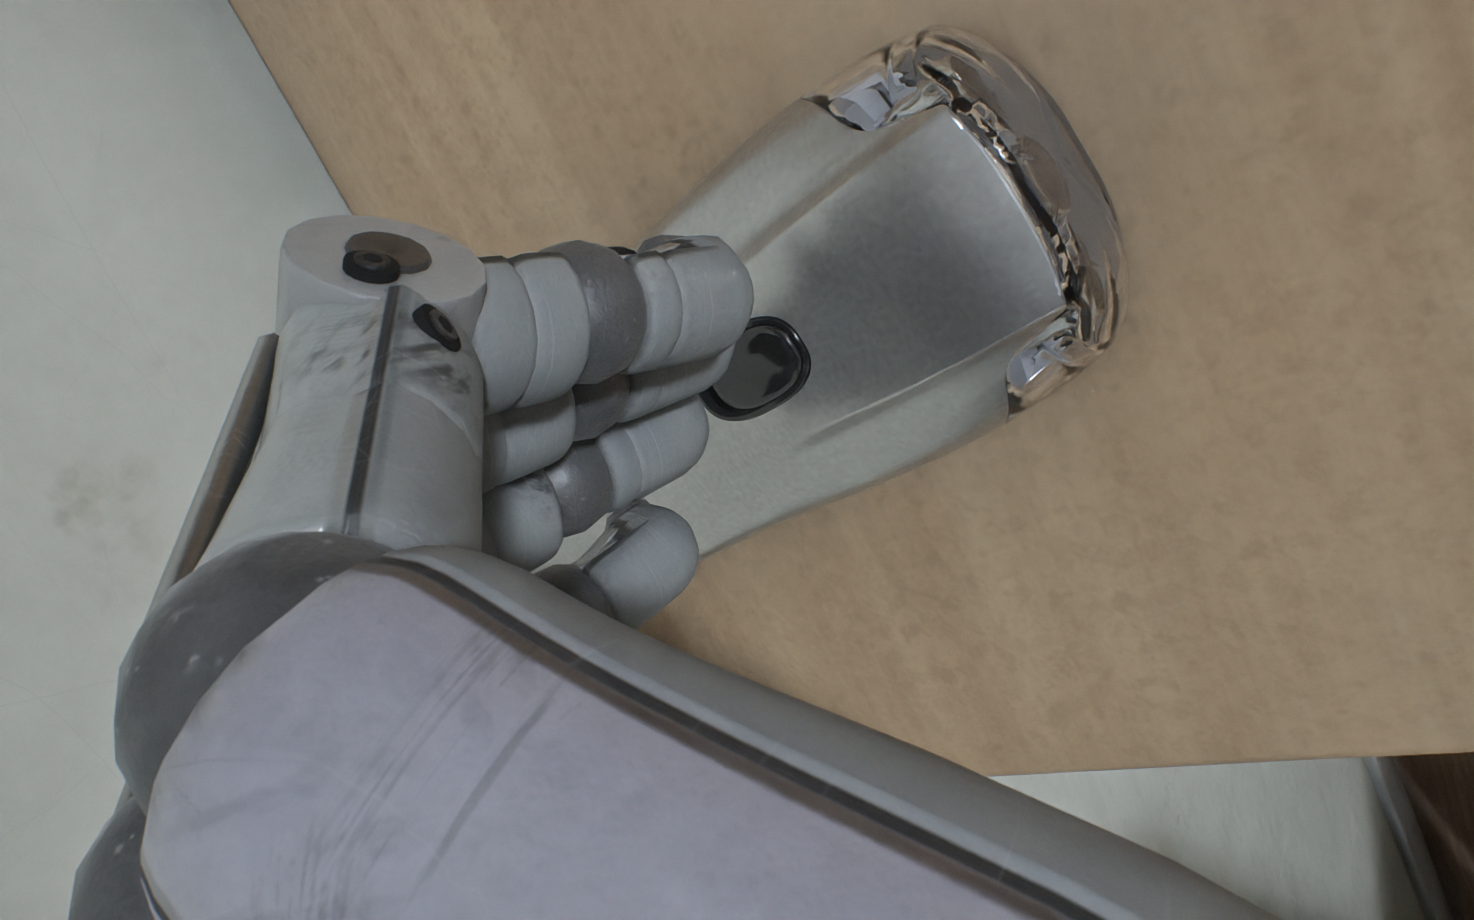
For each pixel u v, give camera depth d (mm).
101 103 192
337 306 63
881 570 186
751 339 138
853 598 193
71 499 172
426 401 56
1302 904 698
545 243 190
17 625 162
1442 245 121
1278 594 151
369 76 193
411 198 202
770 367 138
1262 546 149
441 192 197
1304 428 138
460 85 183
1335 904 768
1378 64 116
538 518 111
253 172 213
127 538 178
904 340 127
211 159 207
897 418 138
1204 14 122
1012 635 178
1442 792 1049
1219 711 165
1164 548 156
